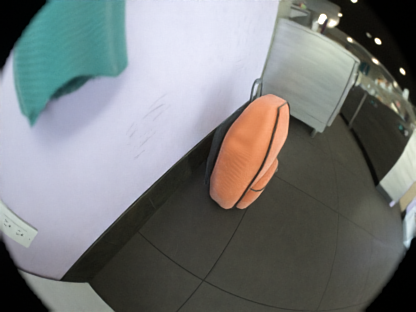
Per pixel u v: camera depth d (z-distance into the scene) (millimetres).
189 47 240
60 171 126
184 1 143
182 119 372
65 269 124
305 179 693
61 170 127
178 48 219
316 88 792
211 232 461
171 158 423
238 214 523
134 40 139
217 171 408
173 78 260
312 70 729
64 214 142
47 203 105
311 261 360
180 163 477
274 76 953
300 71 797
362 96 1239
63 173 132
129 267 315
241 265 377
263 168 338
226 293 298
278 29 669
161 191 448
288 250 412
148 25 137
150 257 361
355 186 693
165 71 231
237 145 318
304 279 304
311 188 649
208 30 246
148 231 427
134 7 95
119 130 211
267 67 938
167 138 355
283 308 223
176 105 318
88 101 134
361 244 338
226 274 351
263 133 284
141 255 358
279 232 472
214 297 286
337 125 1582
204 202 545
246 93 810
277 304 244
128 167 273
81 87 114
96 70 98
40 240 75
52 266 83
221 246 426
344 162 894
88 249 209
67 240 147
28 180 67
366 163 1003
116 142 216
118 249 338
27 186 65
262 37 553
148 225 443
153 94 239
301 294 253
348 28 1107
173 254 385
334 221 493
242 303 266
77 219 174
